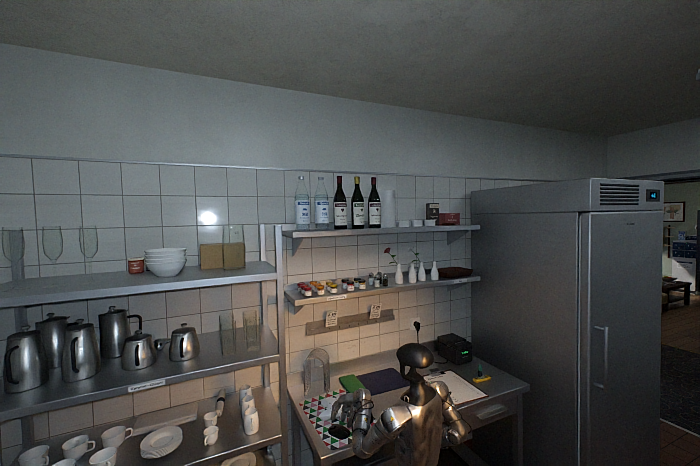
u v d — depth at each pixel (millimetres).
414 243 2174
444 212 2275
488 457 2276
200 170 1603
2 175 1305
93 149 1424
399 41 1318
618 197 1708
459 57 1462
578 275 1685
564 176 2831
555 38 1329
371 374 1941
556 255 1772
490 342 2212
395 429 1108
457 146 2305
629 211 1769
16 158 1320
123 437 1322
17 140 1321
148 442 1279
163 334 1561
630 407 1820
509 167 2537
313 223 1864
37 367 1132
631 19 1218
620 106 2206
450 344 2072
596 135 3006
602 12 1169
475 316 2326
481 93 1899
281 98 1762
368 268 2029
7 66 1302
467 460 2114
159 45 1317
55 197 1375
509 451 2112
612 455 1756
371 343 2058
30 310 1355
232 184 1669
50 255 1374
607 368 1606
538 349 1893
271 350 1388
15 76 1313
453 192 2303
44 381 1154
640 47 1426
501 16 1172
